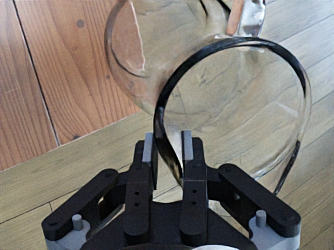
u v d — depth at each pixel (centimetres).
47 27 52.9
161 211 19.6
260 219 17.8
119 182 23.2
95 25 55.3
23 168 127.6
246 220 19.7
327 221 181.9
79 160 134.4
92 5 55.1
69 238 19.6
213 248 9.0
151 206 20.1
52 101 53.1
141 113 142.8
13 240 126.2
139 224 17.9
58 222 19.9
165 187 146.6
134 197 20.2
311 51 174.0
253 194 19.3
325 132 178.7
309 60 173.6
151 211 19.7
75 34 54.2
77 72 54.3
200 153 24.5
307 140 174.1
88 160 135.6
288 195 170.5
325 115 178.4
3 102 50.8
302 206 174.3
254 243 17.0
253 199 18.9
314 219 178.0
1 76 50.7
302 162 173.3
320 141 177.5
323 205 180.1
